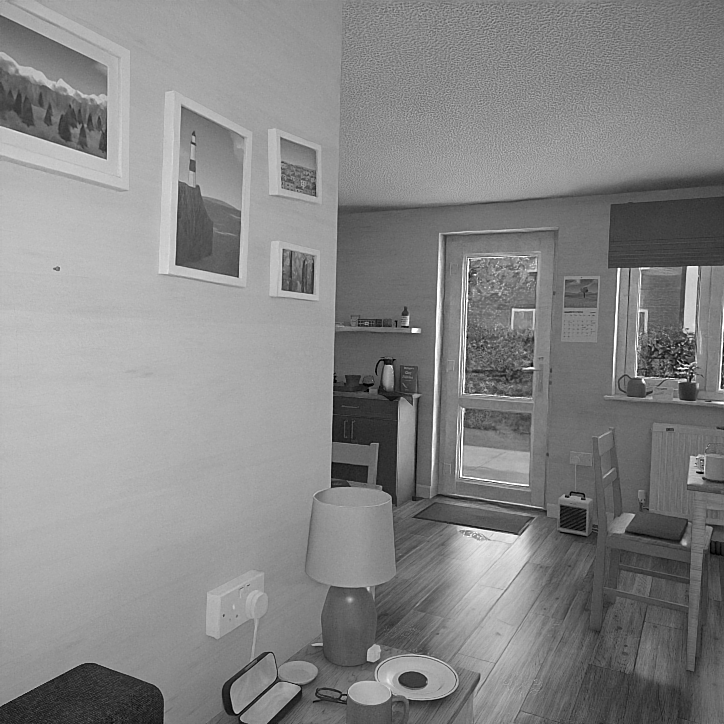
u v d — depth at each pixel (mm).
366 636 1450
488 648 2689
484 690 2375
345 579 1389
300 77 1468
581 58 2291
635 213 4269
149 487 1118
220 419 1275
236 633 1354
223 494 1294
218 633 1252
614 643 2771
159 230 1111
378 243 5245
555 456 4637
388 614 2982
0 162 861
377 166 3825
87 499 1006
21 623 919
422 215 5058
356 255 5343
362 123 3048
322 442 1628
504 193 4465
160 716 853
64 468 967
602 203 4439
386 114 2914
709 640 2832
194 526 1224
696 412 4211
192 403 1203
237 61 1273
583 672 2525
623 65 2343
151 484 1122
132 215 1058
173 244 1112
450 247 5126
